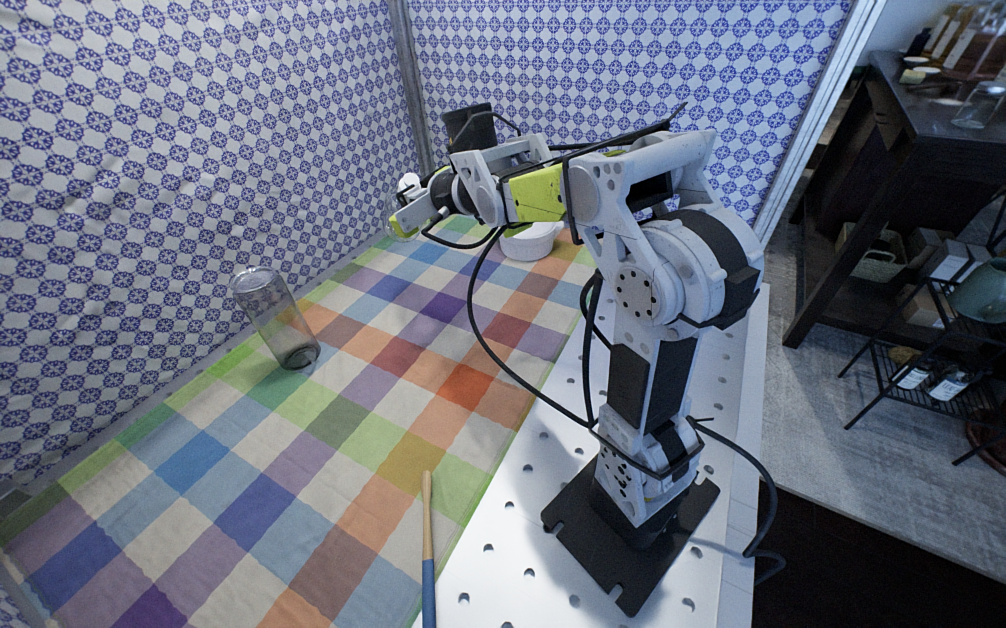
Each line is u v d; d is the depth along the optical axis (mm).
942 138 1035
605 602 389
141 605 405
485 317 702
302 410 574
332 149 767
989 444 1157
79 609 405
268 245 707
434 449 518
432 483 485
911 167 1110
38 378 490
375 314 722
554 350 636
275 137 662
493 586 403
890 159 1632
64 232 472
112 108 478
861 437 1337
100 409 556
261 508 472
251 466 513
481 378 599
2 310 446
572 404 560
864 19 497
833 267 1369
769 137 639
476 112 398
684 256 214
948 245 1482
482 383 593
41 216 452
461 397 577
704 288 213
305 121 701
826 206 1863
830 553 1095
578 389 579
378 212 927
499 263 823
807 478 1245
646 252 225
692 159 241
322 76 705
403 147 938
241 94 598
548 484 478
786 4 538
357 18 732
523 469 502
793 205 2508
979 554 1073
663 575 396
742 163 681
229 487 493
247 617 393
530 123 821
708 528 434
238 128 608
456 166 410
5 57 398
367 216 900
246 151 628
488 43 761
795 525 1151
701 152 241
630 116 720
